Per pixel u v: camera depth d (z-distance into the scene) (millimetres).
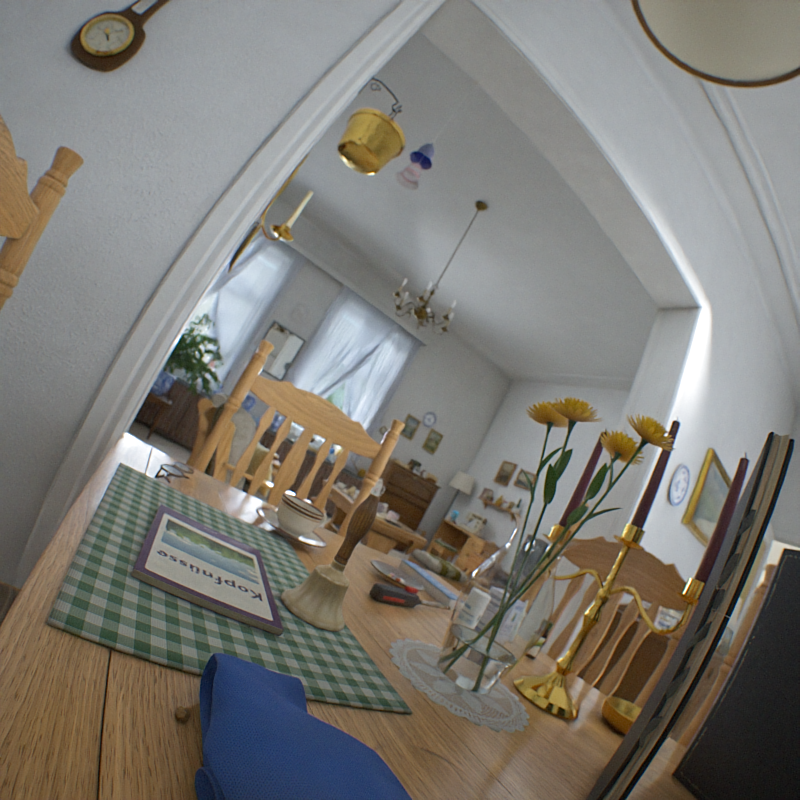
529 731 395
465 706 401
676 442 2012
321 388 5846
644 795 308
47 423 815
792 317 2519
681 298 2056
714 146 1846
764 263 2313
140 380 892
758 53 717
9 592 497
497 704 439
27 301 765
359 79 1027
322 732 216
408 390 6543
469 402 7094
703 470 2200
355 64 1014
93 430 853
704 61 817
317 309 5764
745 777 282
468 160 3143
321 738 209
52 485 821
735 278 2276
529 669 641
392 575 854
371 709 320
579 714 505
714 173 2002
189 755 177
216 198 929
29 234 487
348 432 1448
